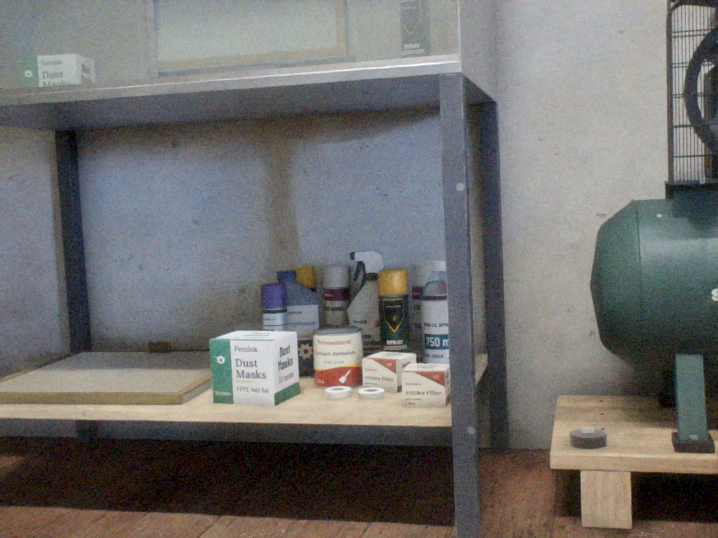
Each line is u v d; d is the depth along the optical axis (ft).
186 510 6.247
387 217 7.414
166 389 6.140
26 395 6.176
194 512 6.200
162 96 5.541
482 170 7.033
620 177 6.950
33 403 6.169
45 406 6.092
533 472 6.726
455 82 5.038
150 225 7.926
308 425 7.748
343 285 7.035
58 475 7.187
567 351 7.168
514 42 7.045
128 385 6.329
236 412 5.686
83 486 6.876
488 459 7.084
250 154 7.646
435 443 7.495
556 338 7.179
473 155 7.201
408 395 5.617
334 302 7.032
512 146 7.122
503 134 7.130
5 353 8.395
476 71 5.709
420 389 5.597
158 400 5.975
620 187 6.957
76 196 7.960
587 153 6.992
